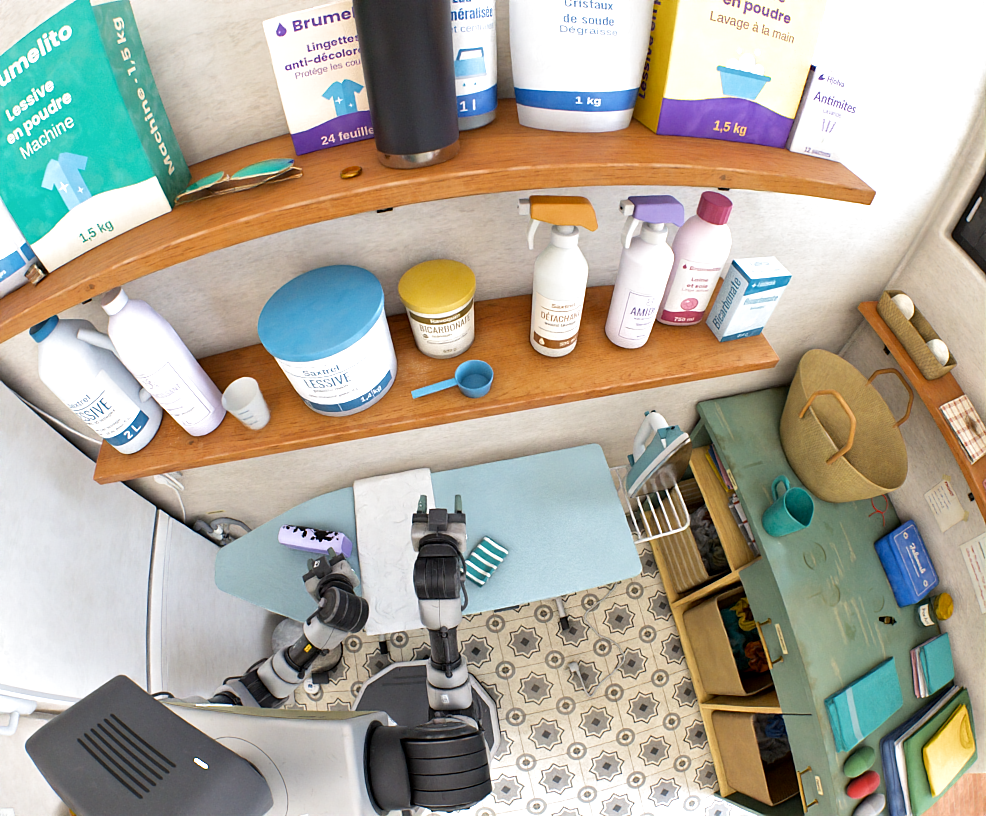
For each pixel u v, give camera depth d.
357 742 0.366
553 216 0.467
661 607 1.681
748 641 1.436
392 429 0.600
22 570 0.461
